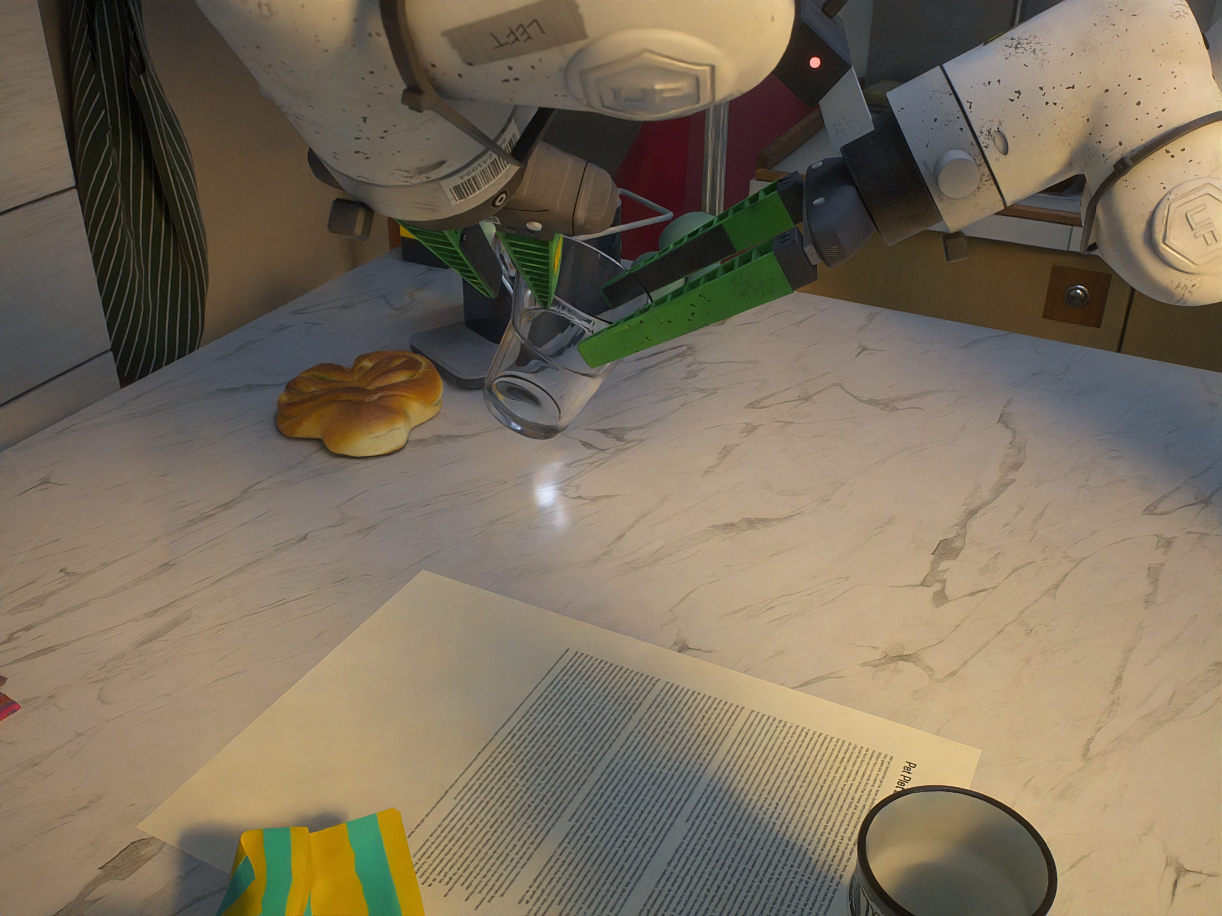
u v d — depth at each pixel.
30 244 1.124
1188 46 0.492
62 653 0.793
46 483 0.986
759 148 2.103
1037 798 0.685
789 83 0.498
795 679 0.777
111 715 0.740
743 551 0.907
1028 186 0.538
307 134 0.337
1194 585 0.871
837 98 0.545
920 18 1.799
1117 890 0.626
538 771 0.702
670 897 0.623
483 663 0.789
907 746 0.722
